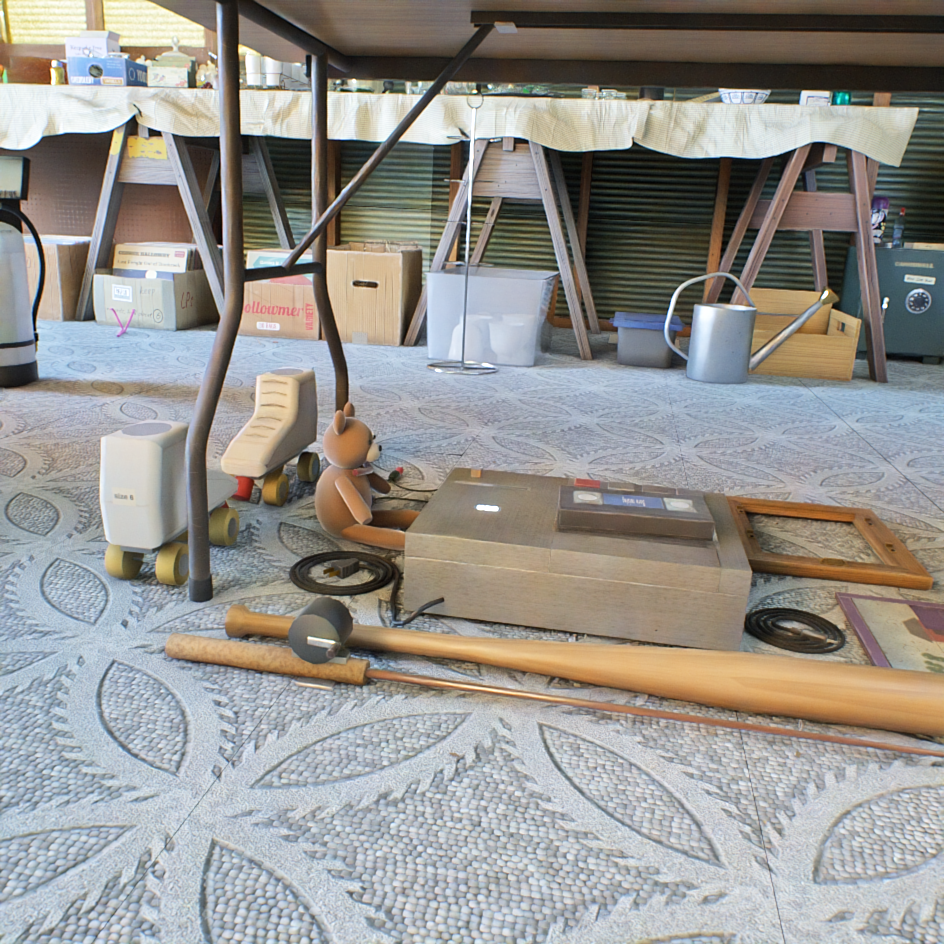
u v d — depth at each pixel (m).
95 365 2.562
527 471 1.693
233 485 1.248
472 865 0.650
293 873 0.633
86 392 2.194
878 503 1.602
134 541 1.057
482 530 1.040
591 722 0.846
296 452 1.488
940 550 1.372
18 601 1.038
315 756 0.771
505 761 0.778
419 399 2.315
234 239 1.053
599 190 3.993
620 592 0.990
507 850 0.668
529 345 3.453
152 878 0.622
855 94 3.698
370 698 0.868
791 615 1.098
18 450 1.659
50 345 2.873
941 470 1.860
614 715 0.860
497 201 3.850
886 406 2.553
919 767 0.800
